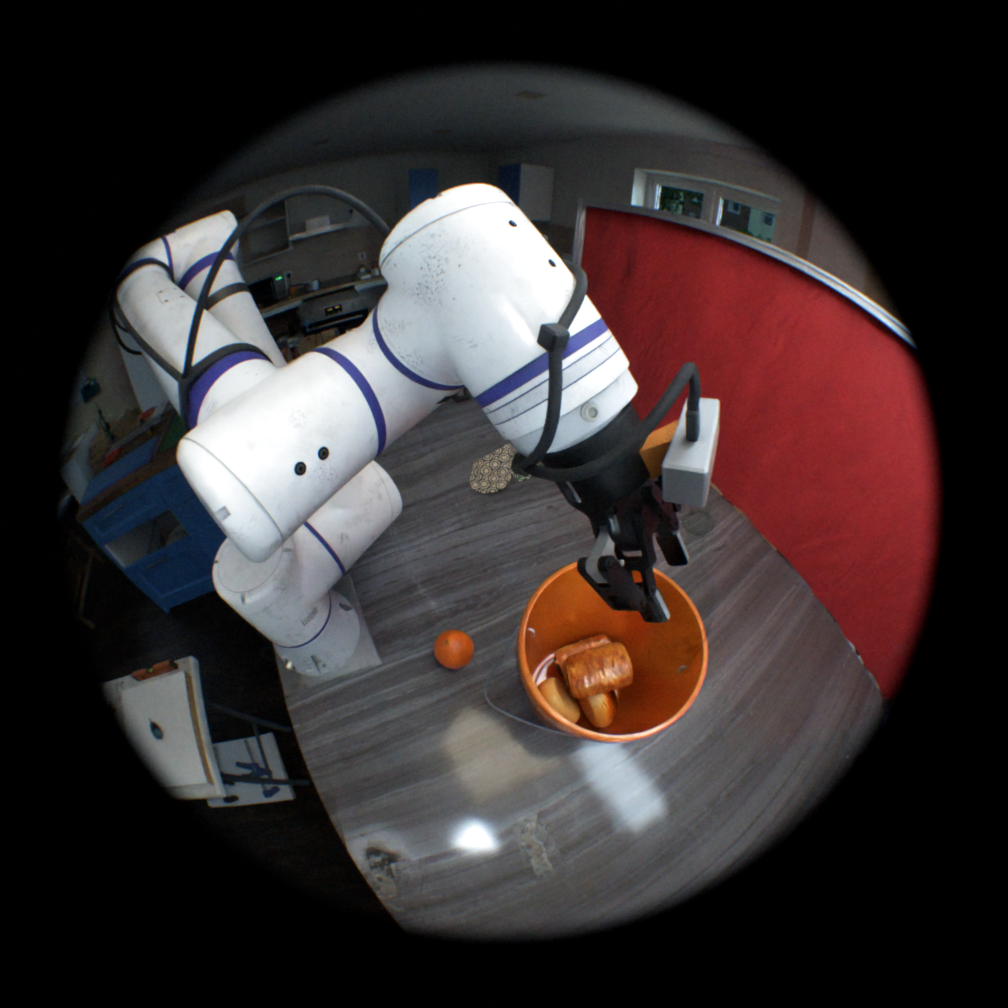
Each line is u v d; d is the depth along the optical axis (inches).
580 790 18.36
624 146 59.19
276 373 7.38
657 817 16.05
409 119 48.59
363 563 30.98
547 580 18.30
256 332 16.50
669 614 10.11
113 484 34.15
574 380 6.98
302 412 7.06
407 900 11.22
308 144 49.03
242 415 6.24
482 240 5.91
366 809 16.48
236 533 6.04
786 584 29.59
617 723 18.99
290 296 101.25
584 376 7.00
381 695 22.94
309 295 104.23
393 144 73.36
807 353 22.18
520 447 8.67
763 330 25.75
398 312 7.54
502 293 6.33
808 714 19.20
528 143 81.79
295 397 7.03
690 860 12.53
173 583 52.07
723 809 15.25
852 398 19.18
